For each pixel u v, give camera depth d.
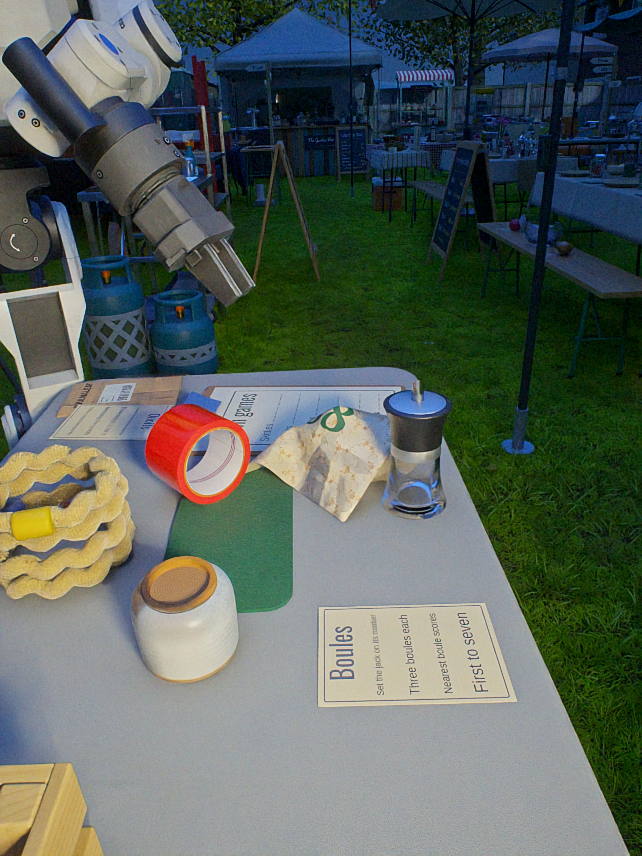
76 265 1.061
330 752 0.430
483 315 3.711
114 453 0.830
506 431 2.419
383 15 7.222
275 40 11.789
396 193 7.773
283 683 0.484
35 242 1.020
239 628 0.538
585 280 2.668
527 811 0.388
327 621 0.540
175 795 0.405
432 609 0.549
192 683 0.487
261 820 0.389
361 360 3.191
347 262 5.206
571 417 2.506
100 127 0.576
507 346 3.259
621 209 2.909
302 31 11.966
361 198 8.969
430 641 0.515
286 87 14.363
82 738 0.445
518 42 11.501
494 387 2.825
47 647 0.525
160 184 0.614
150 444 0.691
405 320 3.767
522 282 4.451
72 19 5.057
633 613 1.542
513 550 1.785
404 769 0.416
